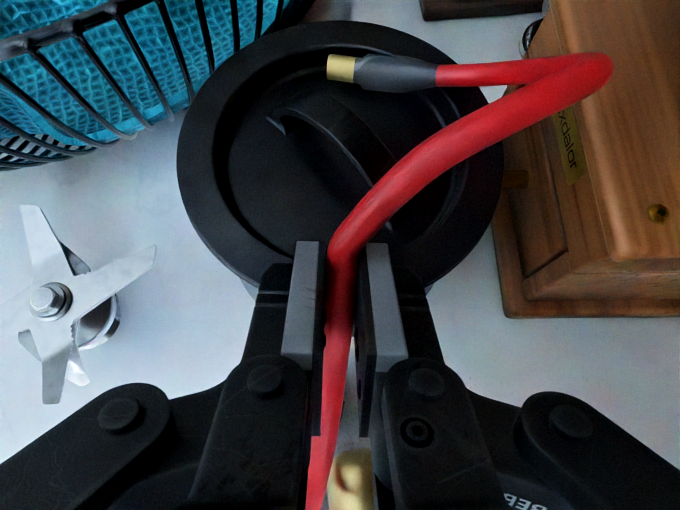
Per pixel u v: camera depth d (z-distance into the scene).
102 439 0.055
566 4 0.145
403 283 0.092
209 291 0.202
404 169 0.079
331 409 0.105
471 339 0.195
